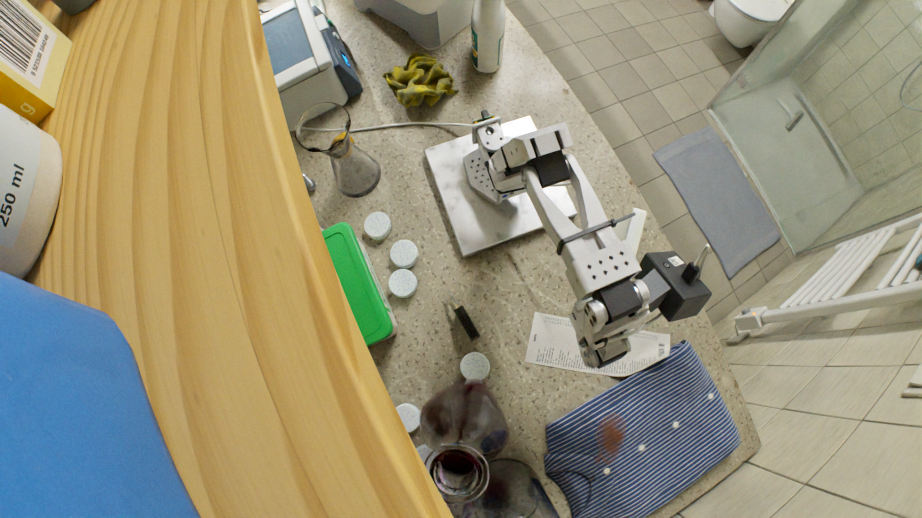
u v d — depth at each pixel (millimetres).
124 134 92
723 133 1615
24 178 69
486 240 560
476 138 549
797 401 546
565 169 336
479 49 592
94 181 88
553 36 1751
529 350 538
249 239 82
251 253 82
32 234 75
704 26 1809
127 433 56
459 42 676
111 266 81
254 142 89
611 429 468
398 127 628
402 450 76
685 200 1519
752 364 835
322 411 73
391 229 584
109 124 93
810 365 622
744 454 486
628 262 290
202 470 68
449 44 675
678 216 1512
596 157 613
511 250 575
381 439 72
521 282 563
